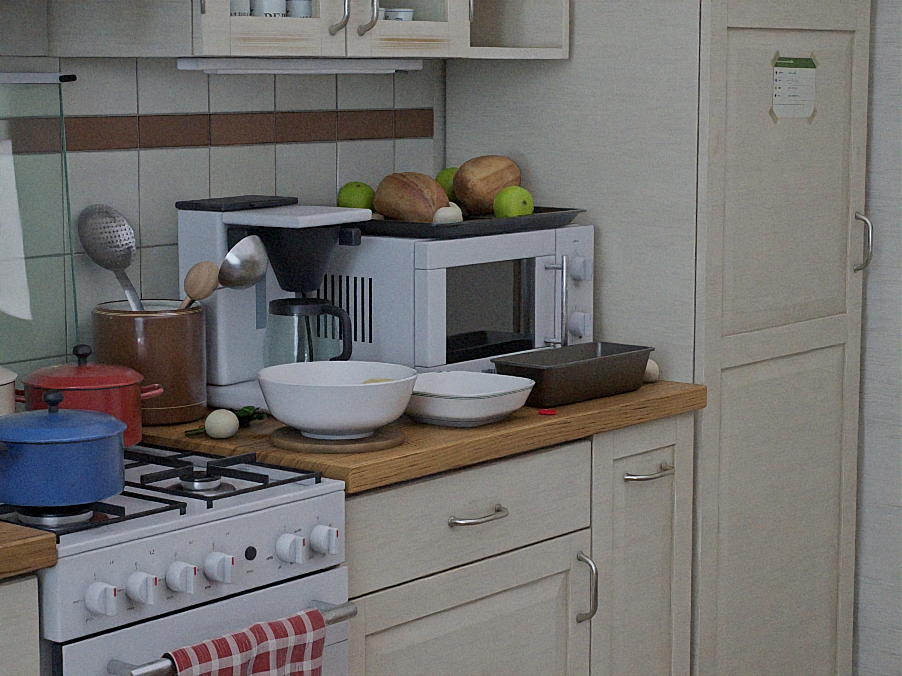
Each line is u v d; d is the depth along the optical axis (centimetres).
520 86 361.9
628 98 347.7
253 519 257.4
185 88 322.2
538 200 361.9
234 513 254.7
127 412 279.6
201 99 325.1
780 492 368.4
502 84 364.3
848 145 378.4
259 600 258.7
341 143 351.9
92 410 255.2
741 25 344.1
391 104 361.3
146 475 262.4
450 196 349.5
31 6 297.0
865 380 393.9
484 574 299.7
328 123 348.9
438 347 317.8
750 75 348.0
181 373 300.3
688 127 340.8
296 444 280.4
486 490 298.4
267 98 336.8
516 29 354.8
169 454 289.6
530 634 310.4
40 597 235.4
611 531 325.2
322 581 267.8
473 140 369.7
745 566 360.8
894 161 385.4
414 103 366.3
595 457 319.8
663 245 346.3
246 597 256.8
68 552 233.9
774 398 363.8
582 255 346.3
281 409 280.7
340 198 341.4
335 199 351.9
